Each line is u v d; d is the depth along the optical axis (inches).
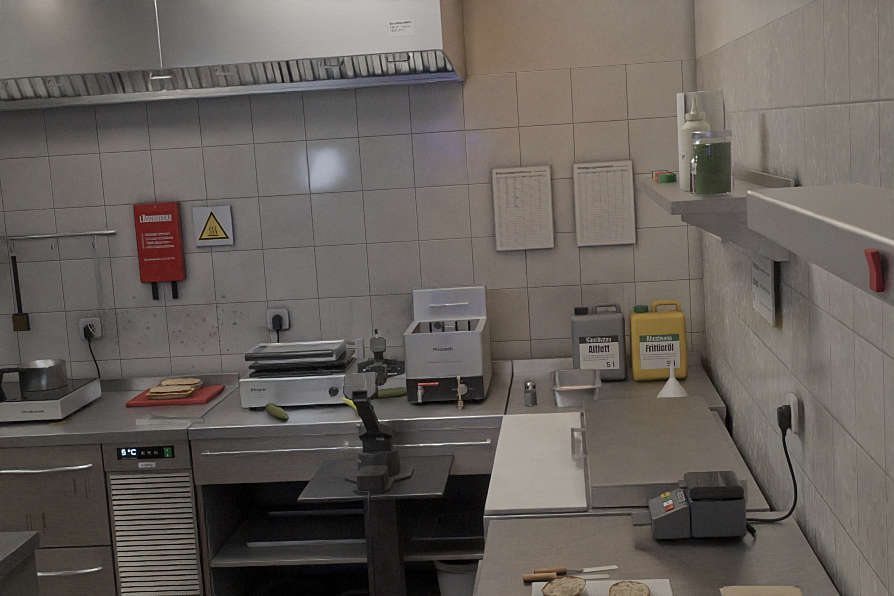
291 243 185.61
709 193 106.42
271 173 184.42
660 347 171.02
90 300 189.67
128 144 185.78
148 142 185.46
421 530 173.03
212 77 177.44
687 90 177.30
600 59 177.80
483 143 180.96
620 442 131.66
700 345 182.16
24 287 190.34
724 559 101.63
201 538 165.16
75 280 189.45
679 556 102.95
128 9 146.91
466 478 186.79
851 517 90.42
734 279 146.79
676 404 147.52
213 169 185.13
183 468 163.86
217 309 188.06
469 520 176.09
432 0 143.55
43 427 168.02
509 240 181.69
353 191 183.68
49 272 189.65
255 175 184.68
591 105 178.81
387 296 185.40
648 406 147.39
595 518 114.14
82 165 186.87
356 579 187.65
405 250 184.19
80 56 148.20
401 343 186.20
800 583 95.55
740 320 143.43
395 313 185.65
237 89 177.53
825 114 92.18
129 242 187.86
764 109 119.37
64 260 189.17
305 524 179.67
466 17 178.70
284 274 186.37
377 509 149.64
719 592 94.70
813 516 105.05
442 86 180.36
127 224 187.50
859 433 86.41
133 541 165.86
